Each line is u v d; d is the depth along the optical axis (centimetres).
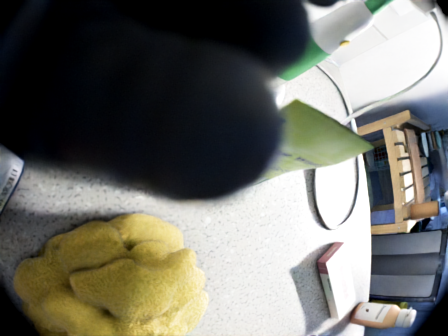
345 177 26.8
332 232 23.7
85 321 8.9
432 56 27.1
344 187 26.3
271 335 17.4
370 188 80.5
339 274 21.3
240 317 16.5
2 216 9.6
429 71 13.7
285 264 19.7
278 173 12.5
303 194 22.4
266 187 20.4
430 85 40.1
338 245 22.6
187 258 13.4
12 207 10.3
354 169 28.2
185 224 16.3
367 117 67.3
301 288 20.1
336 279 20.9
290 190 21.7
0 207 8.8
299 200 22.0
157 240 13.9
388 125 56.1
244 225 18.6
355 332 23.8
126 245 12.6
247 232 18.6
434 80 37.0
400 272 81.6
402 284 77.3
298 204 21.8
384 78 38.5
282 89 21.7
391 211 203.4
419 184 57.8
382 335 126.8
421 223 201.1
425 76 14.2
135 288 10.6
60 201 12.3
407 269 78.7
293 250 20.5
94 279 9.9
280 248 19.8
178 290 12.4
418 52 27.0
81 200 13.1
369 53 29.7
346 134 7.8
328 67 30.5
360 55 30.6
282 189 21.2
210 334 14.9
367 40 25.1
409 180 54.4
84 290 9.3
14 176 9.5
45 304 8.0
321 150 9.0
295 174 22.4
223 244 17.3
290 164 11.3
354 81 40.4
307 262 21.1
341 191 25.8
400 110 61.2
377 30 22.5
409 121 55.2
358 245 26.1
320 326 20.5
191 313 12.7
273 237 19.7
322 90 28.1
